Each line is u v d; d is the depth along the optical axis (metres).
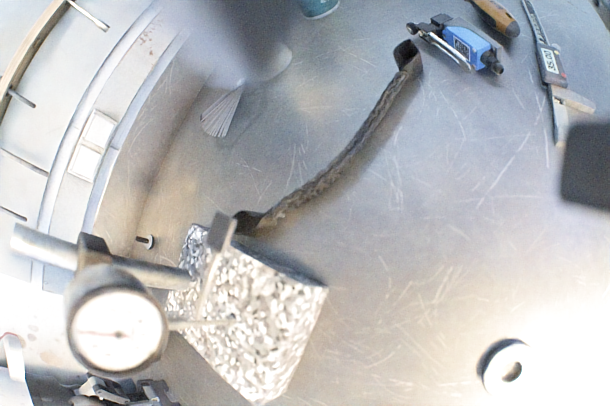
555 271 0.109
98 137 0.276
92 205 0.322
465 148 0.170
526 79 0.155
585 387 0.053
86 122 0.258
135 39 0.283
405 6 0.253
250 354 0.153
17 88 0.129
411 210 0.177
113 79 0.277
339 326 0.172
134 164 0.350
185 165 0.348
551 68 0.129
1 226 0.140
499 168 0.152
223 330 0.171
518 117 0.153
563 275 0.104
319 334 0.176
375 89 0.229
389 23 0.254
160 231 0.329
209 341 0.174
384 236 0.180
